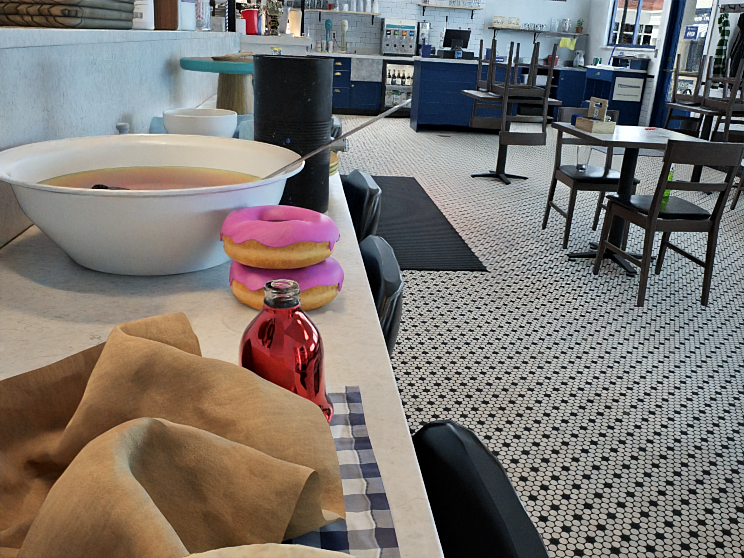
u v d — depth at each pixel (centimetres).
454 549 50.6
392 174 581.6
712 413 221.6
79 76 90.8
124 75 114.5
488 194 526.9
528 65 570.2
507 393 227.5
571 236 423.2
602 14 995.6
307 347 37.3
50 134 80.6
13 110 69.7
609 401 225.9
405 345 258.8
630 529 165.1
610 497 176.8
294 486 24.6
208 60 150.7
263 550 18.7
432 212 458.9
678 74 607.4
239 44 330.8
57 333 49.6
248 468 25.0
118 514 21.4
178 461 25.8
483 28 1032.2
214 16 328.4
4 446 33.4
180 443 25.6
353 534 31.3
